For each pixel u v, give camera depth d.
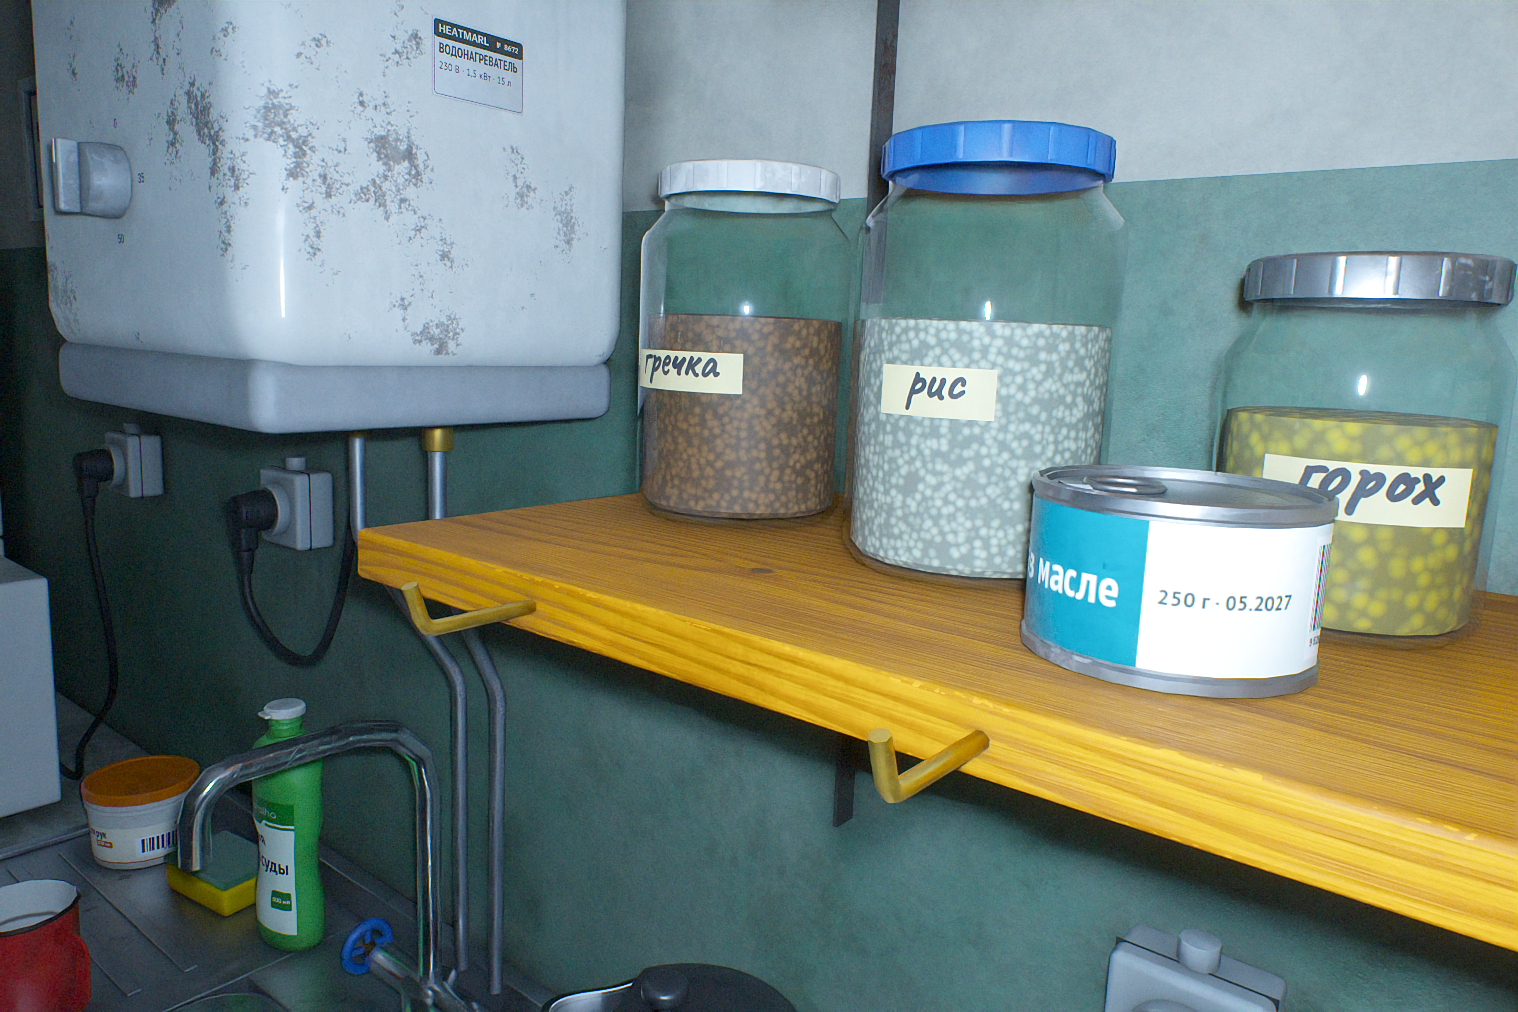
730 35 0.641
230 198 0.501
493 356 0.612
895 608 0.354
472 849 0.897
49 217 0.648
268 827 0.914
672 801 0.735
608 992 0.554
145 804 1.045
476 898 0.900
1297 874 0.223
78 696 1.487
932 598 0.370
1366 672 0.303
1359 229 0.439
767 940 0.690
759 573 0.398
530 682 0.825
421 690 0.925
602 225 0.656
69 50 0.604
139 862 1.056
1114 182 0.502
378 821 0.992
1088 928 0.545
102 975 0.887
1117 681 0.281
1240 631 0.271
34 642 1.121
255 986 0.888
